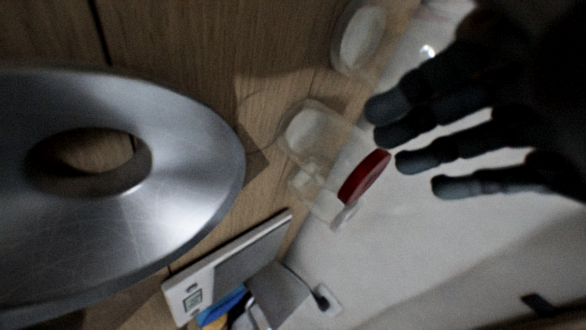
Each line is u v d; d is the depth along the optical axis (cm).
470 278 31.7
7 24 7.5
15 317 9.0
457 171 28.9
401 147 33.4
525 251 26.2
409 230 36.6
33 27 7.9
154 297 27.4
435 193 9.6
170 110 9.1
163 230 13.8
